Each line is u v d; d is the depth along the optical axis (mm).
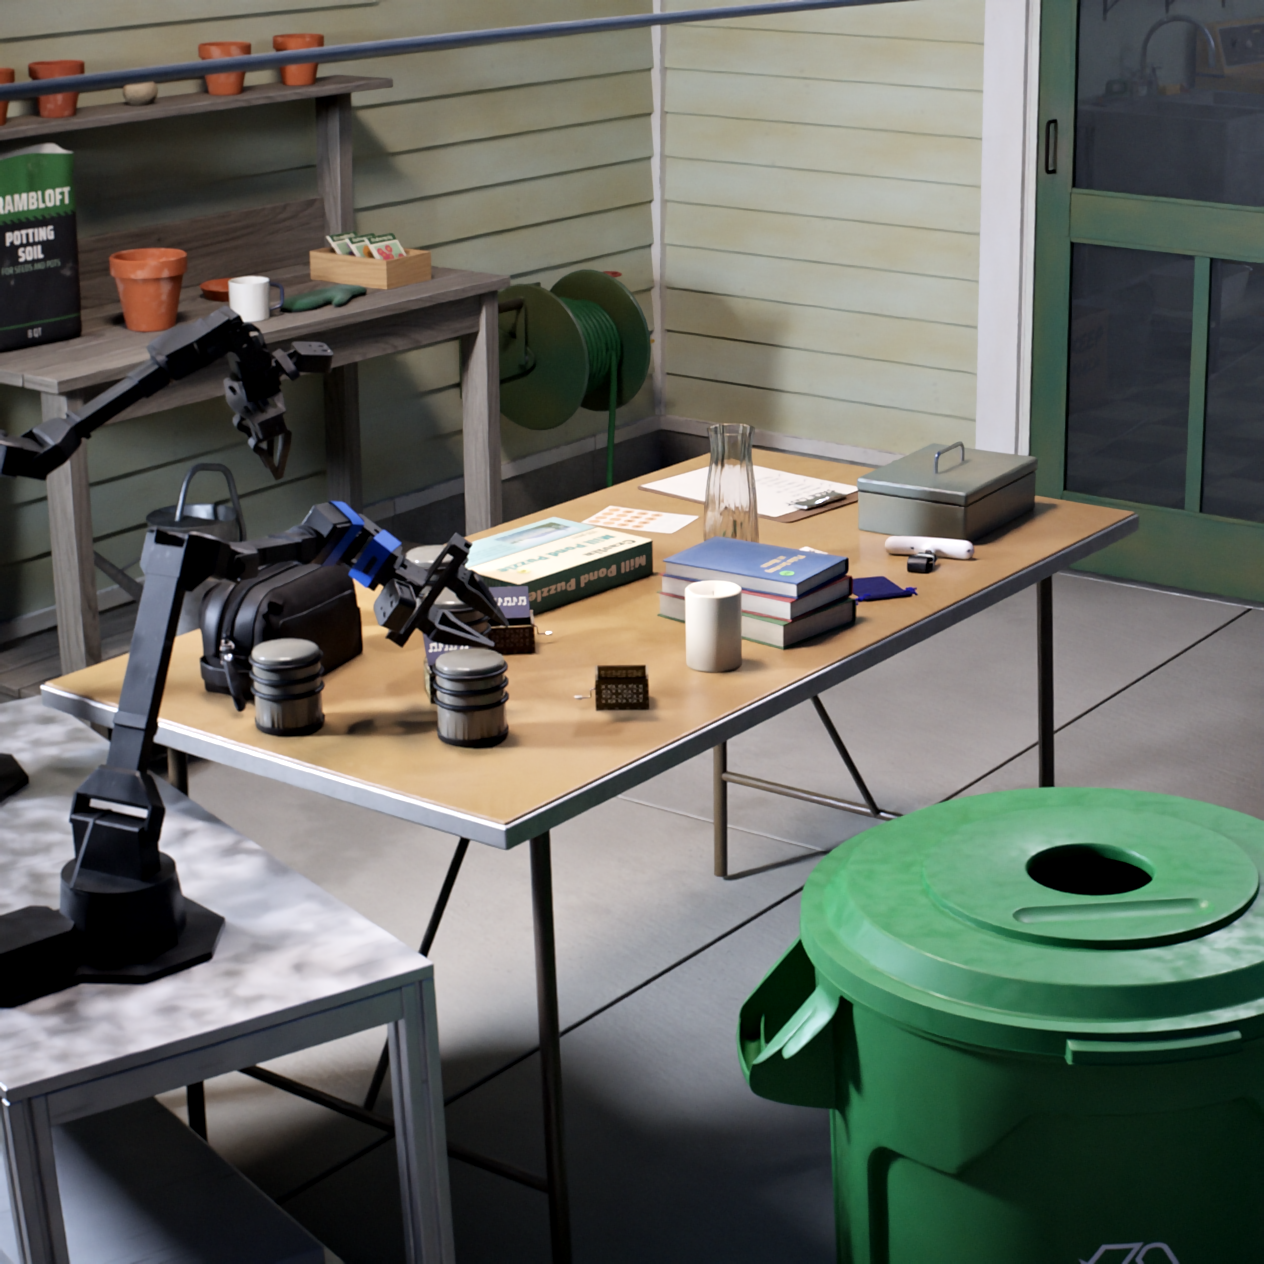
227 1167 2776
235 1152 3277
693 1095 3511
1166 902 2430
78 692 2931
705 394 6543
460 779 2712
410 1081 2496
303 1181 3215
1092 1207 2309
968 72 5967
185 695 2938
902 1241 2406
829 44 6152
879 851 2559
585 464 6359
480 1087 3505
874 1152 2392
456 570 2888
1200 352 5822
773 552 3312
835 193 6222
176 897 2484
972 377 6130
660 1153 3345
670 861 4337
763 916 4125
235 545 2634
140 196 4942
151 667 2500
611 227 6343
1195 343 5824
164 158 4980
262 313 4686
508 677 3047
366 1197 3186
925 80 6027
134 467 5012
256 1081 3480
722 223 6412
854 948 2384
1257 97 5641
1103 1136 2288
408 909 4094
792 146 6259
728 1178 3286
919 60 6030
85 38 4749
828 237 6258
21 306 4377
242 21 5122
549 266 6152
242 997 2391
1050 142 5910
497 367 5227
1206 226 5750
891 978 2328
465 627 2938
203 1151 2808
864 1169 2408
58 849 2720
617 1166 3304
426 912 4086
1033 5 5859
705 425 6536
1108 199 5863
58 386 4161
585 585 3371
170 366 2956
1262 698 5241
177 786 3073
